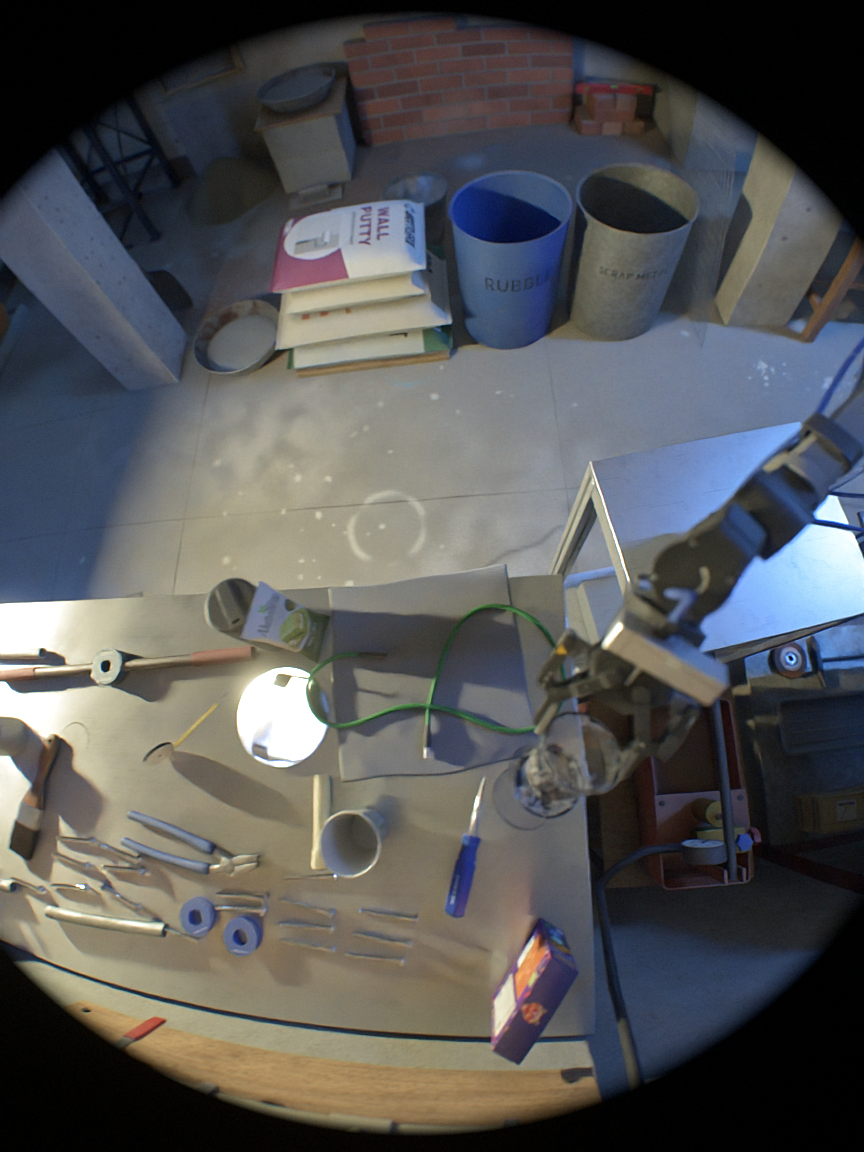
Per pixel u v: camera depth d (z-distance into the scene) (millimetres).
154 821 714
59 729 800
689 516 786
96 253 1602
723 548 327
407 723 721
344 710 740
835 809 1016
